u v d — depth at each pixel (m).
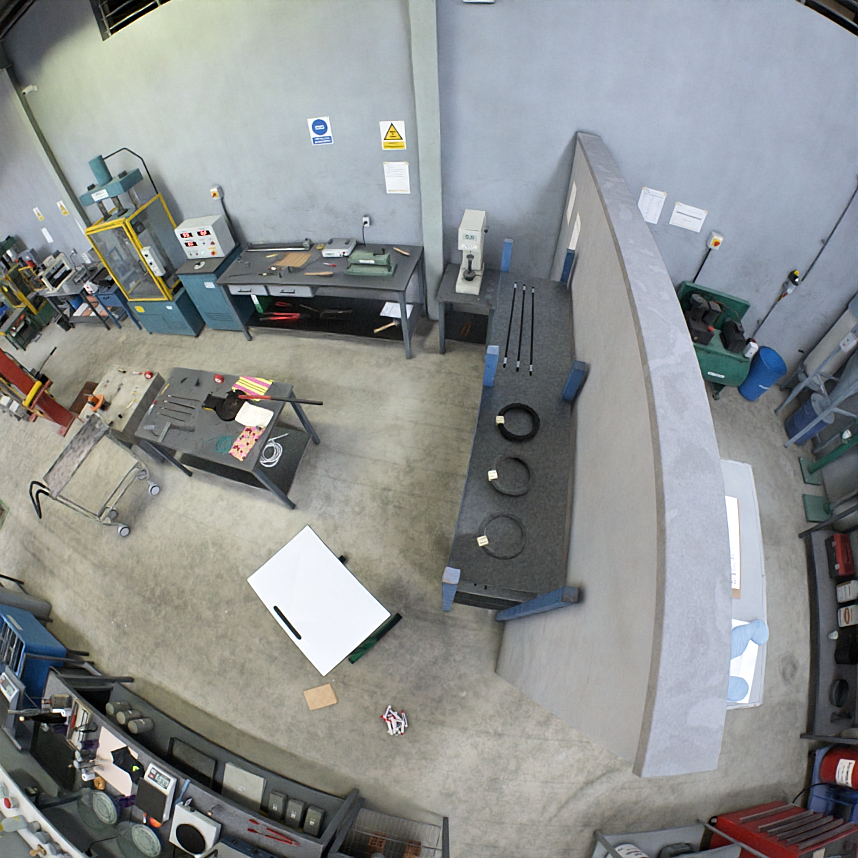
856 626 1.639
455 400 3.371
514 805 1.613
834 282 2.047
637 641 0.621
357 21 1.614
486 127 2.212
